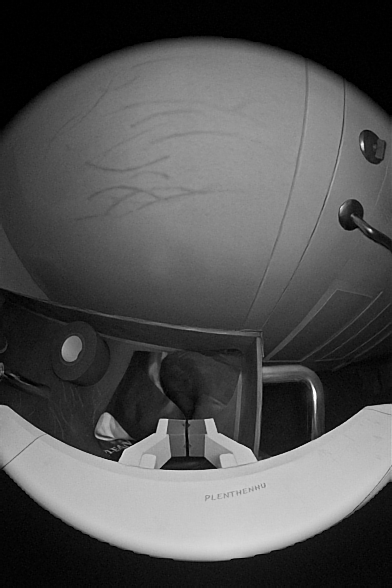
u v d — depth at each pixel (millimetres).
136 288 388
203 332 171
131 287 387
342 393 743
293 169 147
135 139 133
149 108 96
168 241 274
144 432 87
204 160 161
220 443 52
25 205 180
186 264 312
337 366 813
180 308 432
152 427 85
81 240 278
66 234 264
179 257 300
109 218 239
